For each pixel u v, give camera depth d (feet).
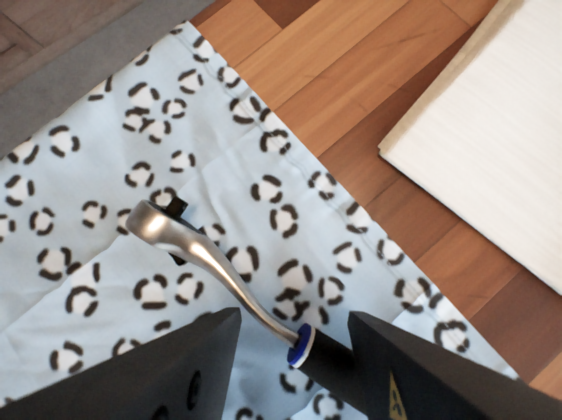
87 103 0.464
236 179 0.439
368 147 0.442
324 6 0.488
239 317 0.374
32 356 0.407
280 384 0.387
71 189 0.448
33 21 2.814
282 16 0.488
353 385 0.320
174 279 0.418
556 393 0.375
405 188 0.429
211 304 0.409
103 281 0.421
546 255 0.393
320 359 0.326
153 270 0.421
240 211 0.431
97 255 0.428
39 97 3.249
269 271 0.413
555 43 0.441
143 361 0.165
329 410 0.379
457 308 0.397
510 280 0.401
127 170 0.449
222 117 0.458
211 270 0.354
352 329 0.352
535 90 0.431
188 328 0.251
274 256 0.417
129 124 0.462
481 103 0.428
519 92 0.430
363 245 0.415
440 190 0.414
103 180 0.448
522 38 0.443
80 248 0.431
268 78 0.469
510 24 0.448
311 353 0.327
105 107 0.463
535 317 0.391
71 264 0.427
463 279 0.404
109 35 3.352
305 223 0.423
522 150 0.417
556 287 0.387
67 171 0.452
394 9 0.482
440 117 0.426
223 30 0.488
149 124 0.461
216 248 0.366
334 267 0.410
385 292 0.402
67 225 0.438
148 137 0.458
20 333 0.413
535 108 0.427
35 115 3.212
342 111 0.454
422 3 0.482
